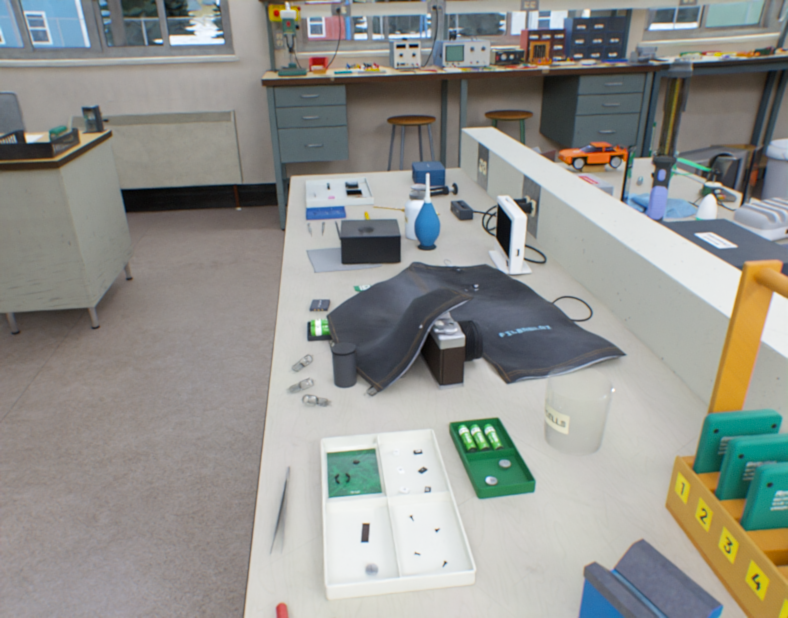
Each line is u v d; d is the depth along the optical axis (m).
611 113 3.961
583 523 0.609
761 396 0.685
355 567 0.565
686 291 0.813
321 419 0.777
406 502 0.633
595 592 0.466
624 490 0.650
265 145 4.445
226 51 4.278
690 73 1.169
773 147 3.905
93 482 1.869
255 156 4.471
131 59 4.104
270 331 2.743
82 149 2.689
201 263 3.541
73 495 1.820
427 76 3.702
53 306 2.706
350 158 4.546
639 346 0.926
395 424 0.763
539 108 4.537
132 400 2.269
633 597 0.443
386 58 4.283
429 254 1.310
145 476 1.887
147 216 4.428
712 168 1.632
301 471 0.689
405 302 1.053
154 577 1.543
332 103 3.757
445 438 0.736
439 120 4.498
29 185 2.482
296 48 4.316
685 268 0.871
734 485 0.540
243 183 4.544
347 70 3.980
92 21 4.117
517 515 0.621
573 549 0.580
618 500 0.637
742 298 0.532
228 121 4.250
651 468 0.680
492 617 0.517
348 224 1.299
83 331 2.791
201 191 4.526
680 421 0.756
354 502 0.626
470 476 0.662
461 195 1.733
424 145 4.563
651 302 0.902
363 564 0.568
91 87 4.170
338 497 0.647
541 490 0.652
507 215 1.175
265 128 4.396
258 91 4.288
